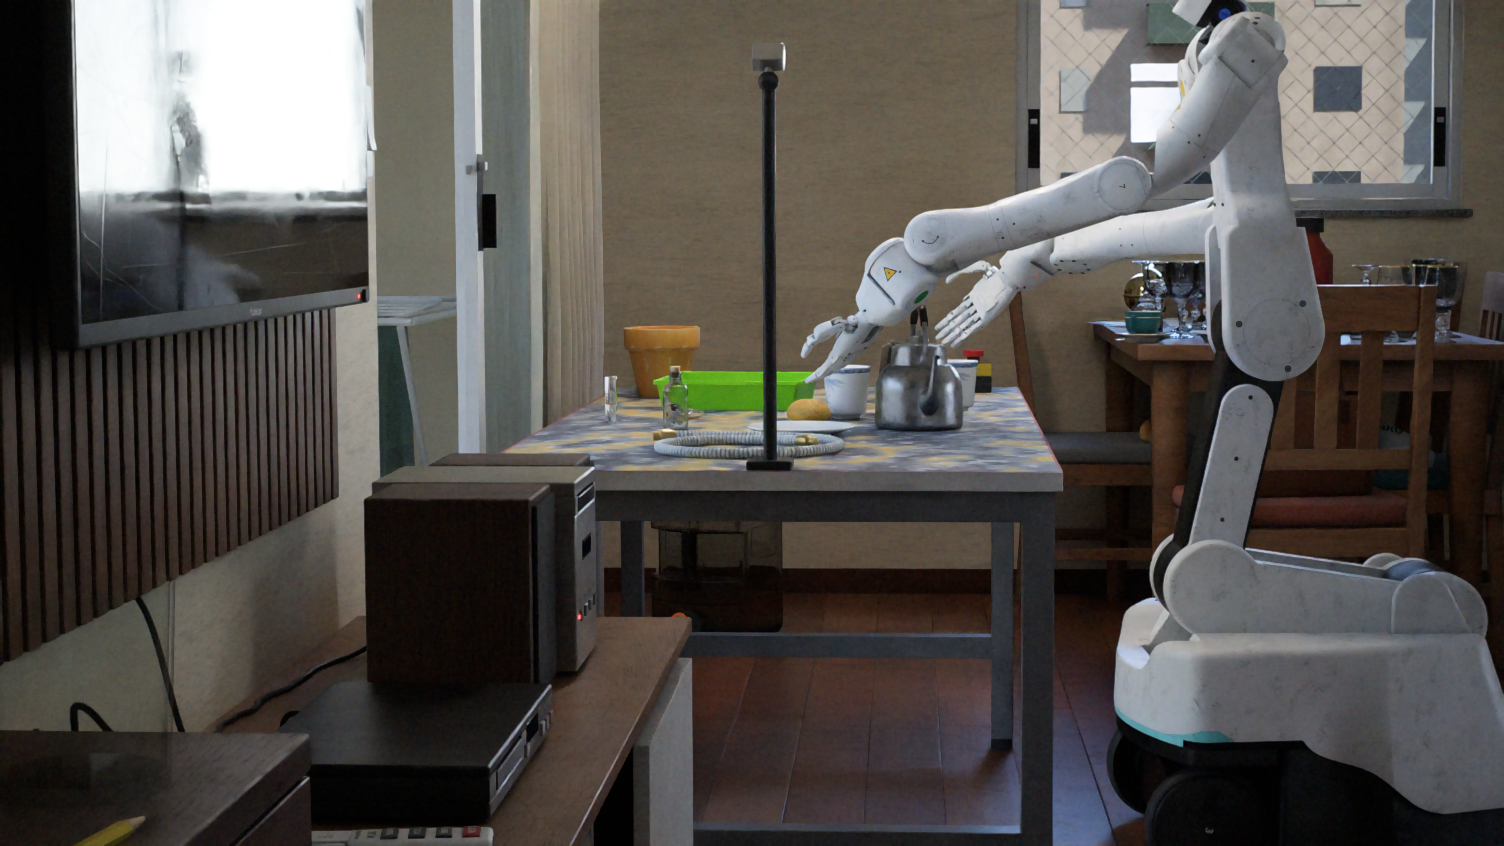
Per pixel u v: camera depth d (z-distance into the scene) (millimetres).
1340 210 6680
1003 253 6772
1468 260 6692
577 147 4765
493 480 2668
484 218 4130
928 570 6850
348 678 2663
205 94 2049
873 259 3836
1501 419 5594
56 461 1918
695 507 3298
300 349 2686
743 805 4409
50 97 1721
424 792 2011
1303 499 5057
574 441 3728
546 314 4468
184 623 2344
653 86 6796
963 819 4298
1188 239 4325
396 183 5232
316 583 2873
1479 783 3843
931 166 6765
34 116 1859
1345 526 4975
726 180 6804
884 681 5574
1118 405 6656
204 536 2325
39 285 1871
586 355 4806
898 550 6857
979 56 6732
